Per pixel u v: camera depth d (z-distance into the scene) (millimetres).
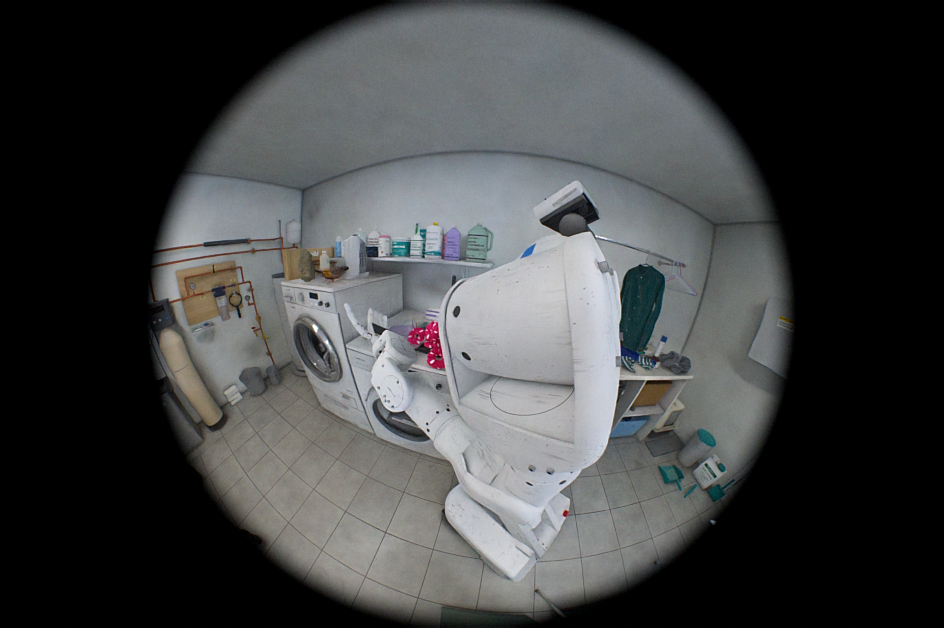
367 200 1388
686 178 535
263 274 1239
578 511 632
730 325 645
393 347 345
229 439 477
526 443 95
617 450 1039
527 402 117
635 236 1078
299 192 1403
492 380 167
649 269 849
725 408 514
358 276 1028
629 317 1046
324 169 1126
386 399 292
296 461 695
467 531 434
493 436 122
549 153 979
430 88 468
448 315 149
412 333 963
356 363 867
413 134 873
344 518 489
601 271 73
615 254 1171
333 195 1417
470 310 126
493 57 283
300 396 1287
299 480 580
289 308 887
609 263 1205
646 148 525
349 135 744
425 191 1292
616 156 738
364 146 927
